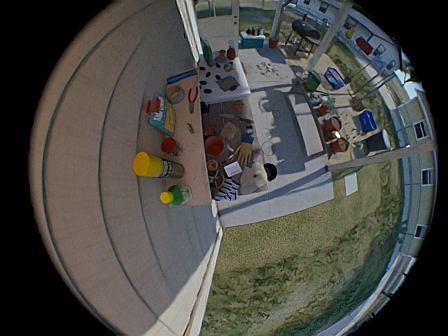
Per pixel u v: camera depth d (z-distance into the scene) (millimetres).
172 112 462
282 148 1855
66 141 75
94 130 152
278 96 1972
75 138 99
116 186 223
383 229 1551
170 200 314
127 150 280
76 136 101
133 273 167
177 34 601
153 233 329
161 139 515
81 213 97
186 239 552
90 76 94
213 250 944
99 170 173
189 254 526
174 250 408
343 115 1953
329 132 1318
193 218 752
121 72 207
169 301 214
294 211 1740
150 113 351
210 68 1097
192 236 646
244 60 2097
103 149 189
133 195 281
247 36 1799
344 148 1217
